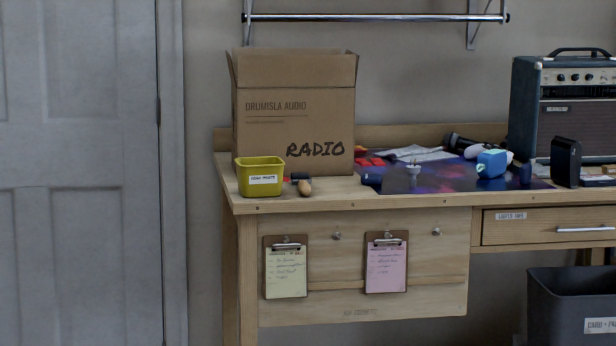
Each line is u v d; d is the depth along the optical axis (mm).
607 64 2522
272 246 2230
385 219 2282
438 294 2356
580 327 2561
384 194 2256
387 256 2297
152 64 2670
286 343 2948
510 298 3055
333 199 2210
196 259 2830
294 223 2242
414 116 2849
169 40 2651
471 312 3041
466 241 2336
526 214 2343
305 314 2303
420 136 2827
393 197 2236
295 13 2518
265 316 2285
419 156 2673
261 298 2272
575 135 2565
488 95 2877
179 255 2799
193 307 2864
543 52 2876
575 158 2315
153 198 2762
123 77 2664
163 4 2626
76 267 2773
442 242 2324
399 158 2643
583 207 2368
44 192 2700
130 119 2696
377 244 2278
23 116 2640
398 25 2774
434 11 2784
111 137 2698
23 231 2716
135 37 2644
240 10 2679
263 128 2379
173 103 2694
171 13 2634
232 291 2786
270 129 2383
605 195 2336
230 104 2738
